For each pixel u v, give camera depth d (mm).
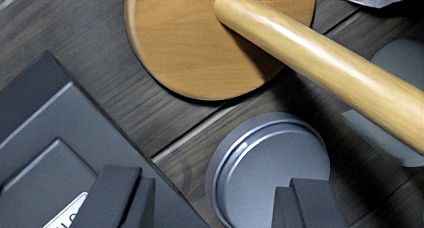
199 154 634
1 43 516
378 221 775
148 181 93
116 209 79
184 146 624
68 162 478
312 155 650
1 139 469
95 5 535
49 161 471
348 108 687
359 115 697
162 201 535
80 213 77
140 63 572
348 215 750
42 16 521
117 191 85
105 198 82
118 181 88
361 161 724
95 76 560
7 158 467
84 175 487
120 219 77
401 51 686
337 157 707
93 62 554
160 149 615
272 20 483
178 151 623
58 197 485
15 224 480
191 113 612
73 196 490
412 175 769
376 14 654
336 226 78
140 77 577
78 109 475
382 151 732
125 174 91
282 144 629
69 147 476
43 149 470
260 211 651
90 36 544
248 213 646
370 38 663
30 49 528
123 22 551
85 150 490
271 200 651
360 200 748
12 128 471
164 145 614
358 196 744
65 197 488
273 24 479
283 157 636
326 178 670
